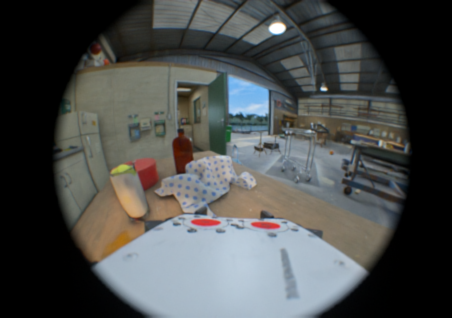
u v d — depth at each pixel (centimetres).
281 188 37.4
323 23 187.1
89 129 87.6
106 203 22.3
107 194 26.7
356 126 640.3
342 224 17.1
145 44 231.5
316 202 27.4
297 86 846.3
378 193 72.4
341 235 14.5
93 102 101.7
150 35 212.3
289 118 1044.4
